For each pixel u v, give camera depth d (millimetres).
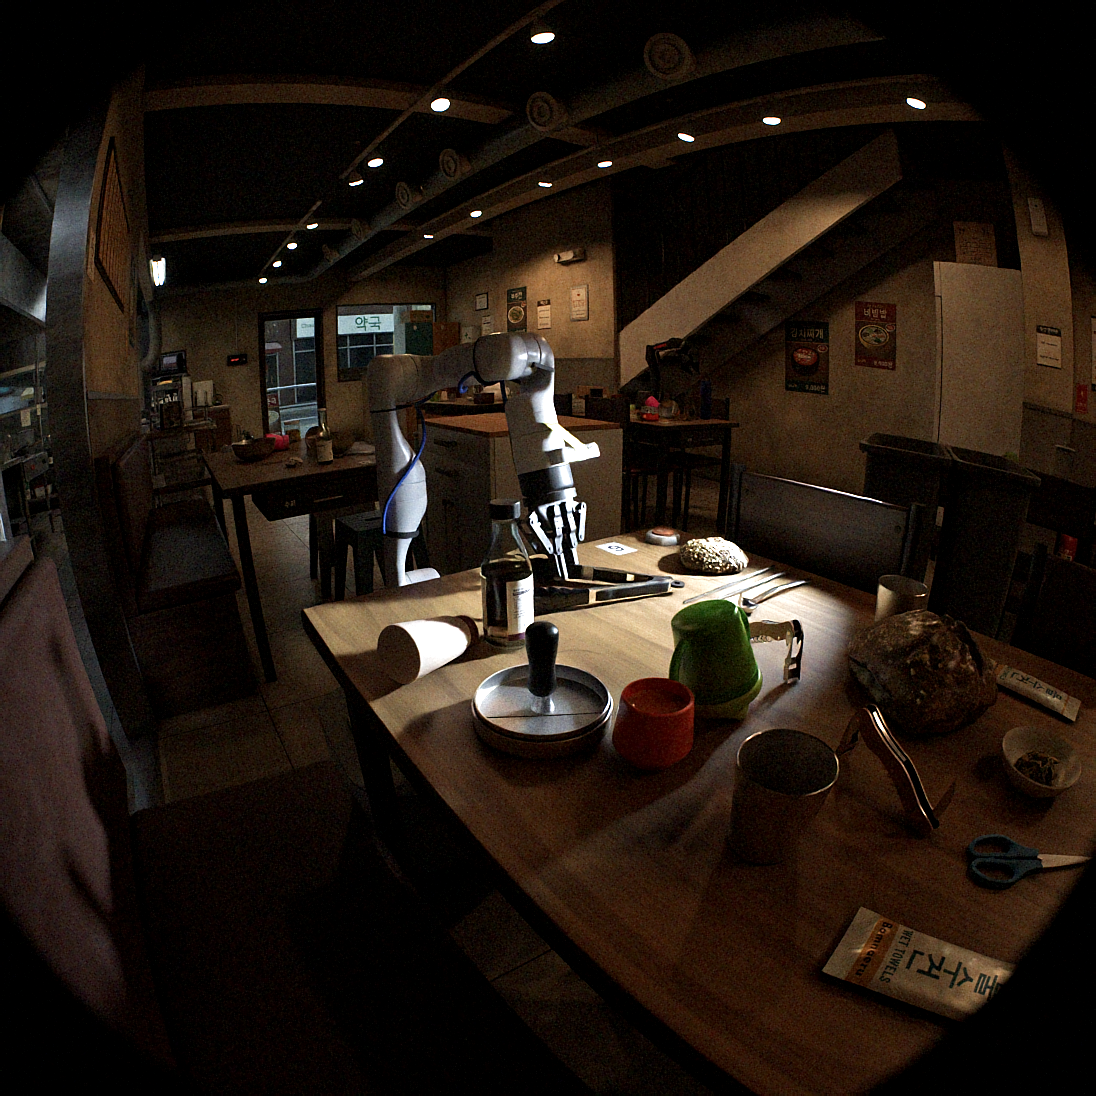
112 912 332
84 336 1152
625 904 306
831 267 3540
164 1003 365
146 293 5016
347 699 770
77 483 1217
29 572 454
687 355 3323
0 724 259
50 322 1028
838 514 836
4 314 3131
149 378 6441
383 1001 438
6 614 349
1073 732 368
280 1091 302
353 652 631
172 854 590
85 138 858
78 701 497
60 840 295
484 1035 406
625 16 1557
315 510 1802
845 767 409
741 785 320
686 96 2350
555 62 2059
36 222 2202
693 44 1563
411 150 3277
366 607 752
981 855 270
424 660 544
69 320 1065
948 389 2626
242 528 1692
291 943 495
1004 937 199
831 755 324
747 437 4722
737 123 2266
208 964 436
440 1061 371
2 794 223
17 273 2232
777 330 4180
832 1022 193
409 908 570
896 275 3146
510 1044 396
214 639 1659
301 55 1685
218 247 5005
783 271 3638
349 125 2672
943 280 2419
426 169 3732
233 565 1736
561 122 2415
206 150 2496
